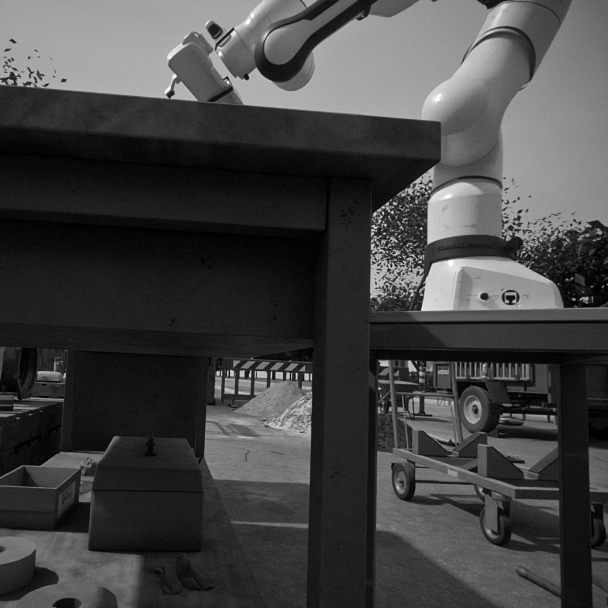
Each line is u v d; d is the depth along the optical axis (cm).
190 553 94.0
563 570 81.9
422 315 63.8
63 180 40.9
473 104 70.0
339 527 39.3
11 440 182.8
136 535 93.8
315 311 44.1
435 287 77.1
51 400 272.7
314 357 43.7
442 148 76.4
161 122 37.2
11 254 45.5
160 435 220.0
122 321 45.6
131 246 46.3
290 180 42.2
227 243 47.0
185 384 221.3
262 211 41.8
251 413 785.1
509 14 74.3
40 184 40.7
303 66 90.6
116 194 41.1
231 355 92.8
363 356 40.7
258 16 94.2
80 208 40.8
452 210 76.3
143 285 46.1
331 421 40.0
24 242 45.7
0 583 73.1
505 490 187.2
